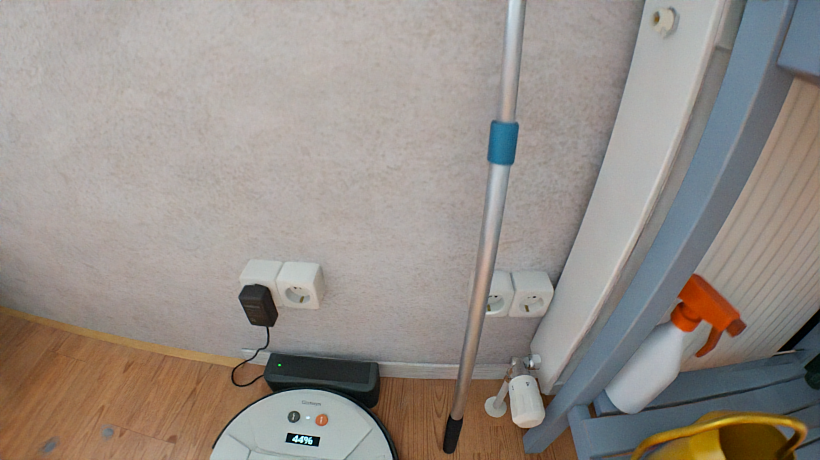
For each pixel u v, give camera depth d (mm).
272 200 429
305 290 471
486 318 565
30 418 467
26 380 536
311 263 495
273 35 302
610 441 345
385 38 306
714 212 210
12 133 348
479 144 375
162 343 688
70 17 261
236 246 481
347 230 456
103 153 380
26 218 460
